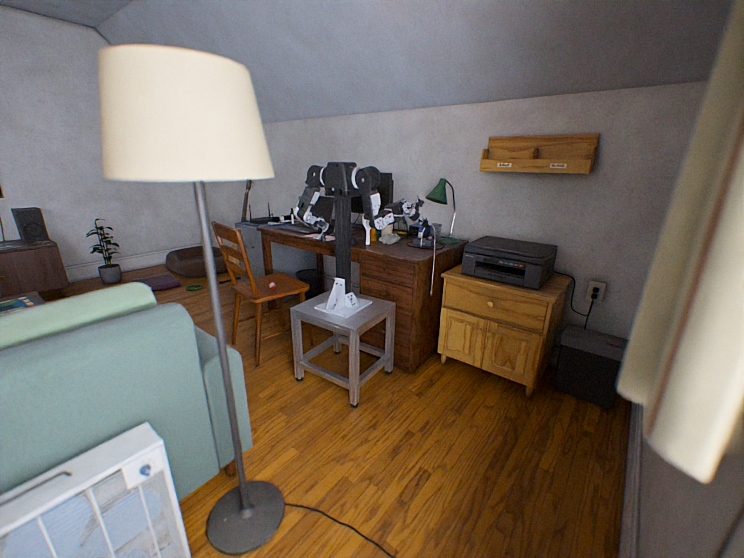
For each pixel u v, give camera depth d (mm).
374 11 1896
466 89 2051
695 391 401
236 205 4070
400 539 1177
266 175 824
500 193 2145
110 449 884
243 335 2536
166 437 1086
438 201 2185
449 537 1185
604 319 1961
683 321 412
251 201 3856
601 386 1809
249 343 2426
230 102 721
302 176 3232
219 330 986
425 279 1978
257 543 1145
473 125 2143
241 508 1235
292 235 2441
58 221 3398
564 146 1858
